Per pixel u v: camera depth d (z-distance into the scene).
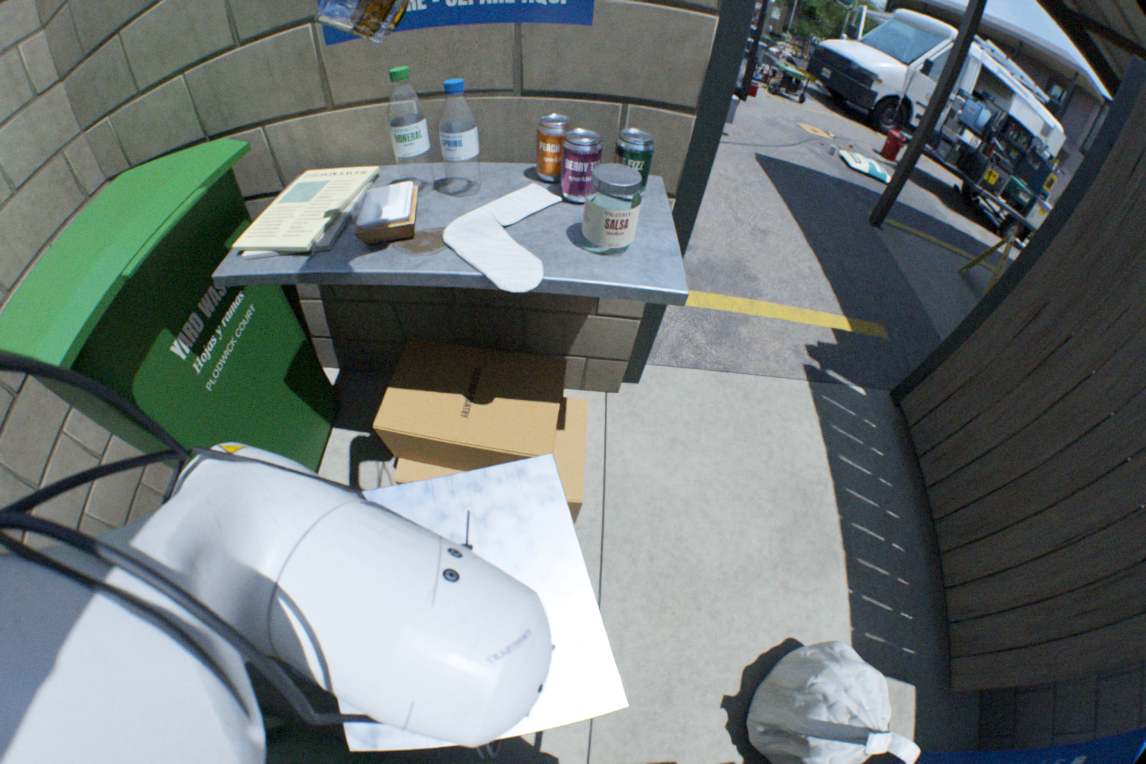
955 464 0.999
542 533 0.530
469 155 0.596
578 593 0.485
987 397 0.875
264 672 0.080
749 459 1.318
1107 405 0.372
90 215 0.457
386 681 0.125
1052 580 0.456
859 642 0.927
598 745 0.808
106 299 0.354
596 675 0.424
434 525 0.527
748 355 1.581
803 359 1.588
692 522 1.192
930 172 3.943
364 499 0.211
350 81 0.575
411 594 0.147
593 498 1.231
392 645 0.131
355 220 0.622
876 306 1.851
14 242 0.335
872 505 1.209
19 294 0.318
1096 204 0.337
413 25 0.492
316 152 0.704
